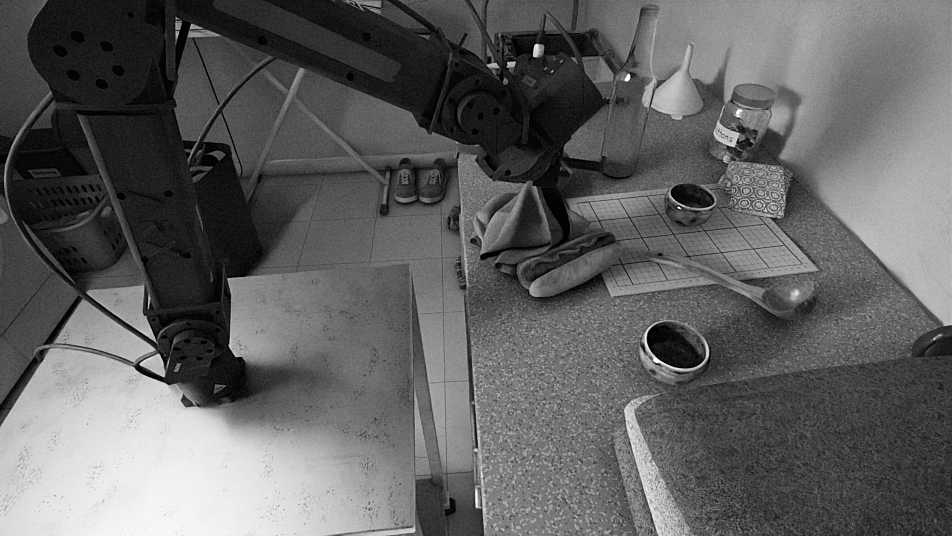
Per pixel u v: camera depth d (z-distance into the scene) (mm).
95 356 569
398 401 518
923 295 627
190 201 383
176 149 354
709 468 351
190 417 509
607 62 1825
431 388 1585
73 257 1952
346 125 2375
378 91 357
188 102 2245
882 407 386
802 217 754
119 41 273
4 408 1559
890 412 383
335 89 2247
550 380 550
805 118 821
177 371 456
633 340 589
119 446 487
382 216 2258
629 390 539
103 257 1998
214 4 290
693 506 338
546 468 477
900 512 325
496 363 569
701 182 829
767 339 585
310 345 575
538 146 443
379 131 2408
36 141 2281
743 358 566
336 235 2164
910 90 628
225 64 2138
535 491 461
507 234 647
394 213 2272
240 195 1854
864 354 566
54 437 495
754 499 334
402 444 483
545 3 2047
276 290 642
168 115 341
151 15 282
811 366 556
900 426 375
